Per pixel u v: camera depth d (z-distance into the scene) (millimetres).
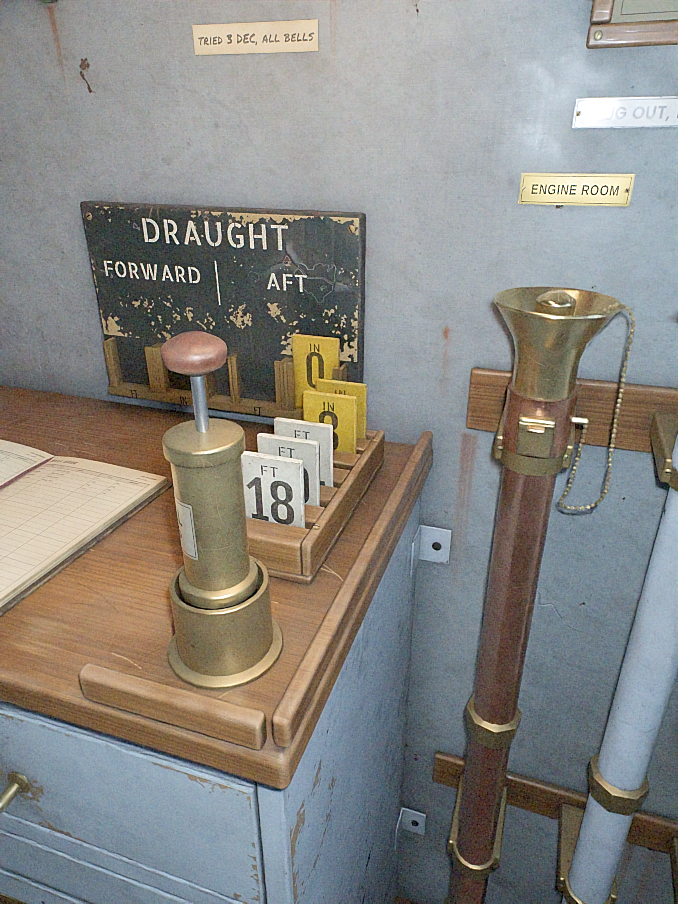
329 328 701
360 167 633
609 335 626
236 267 705
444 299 662
